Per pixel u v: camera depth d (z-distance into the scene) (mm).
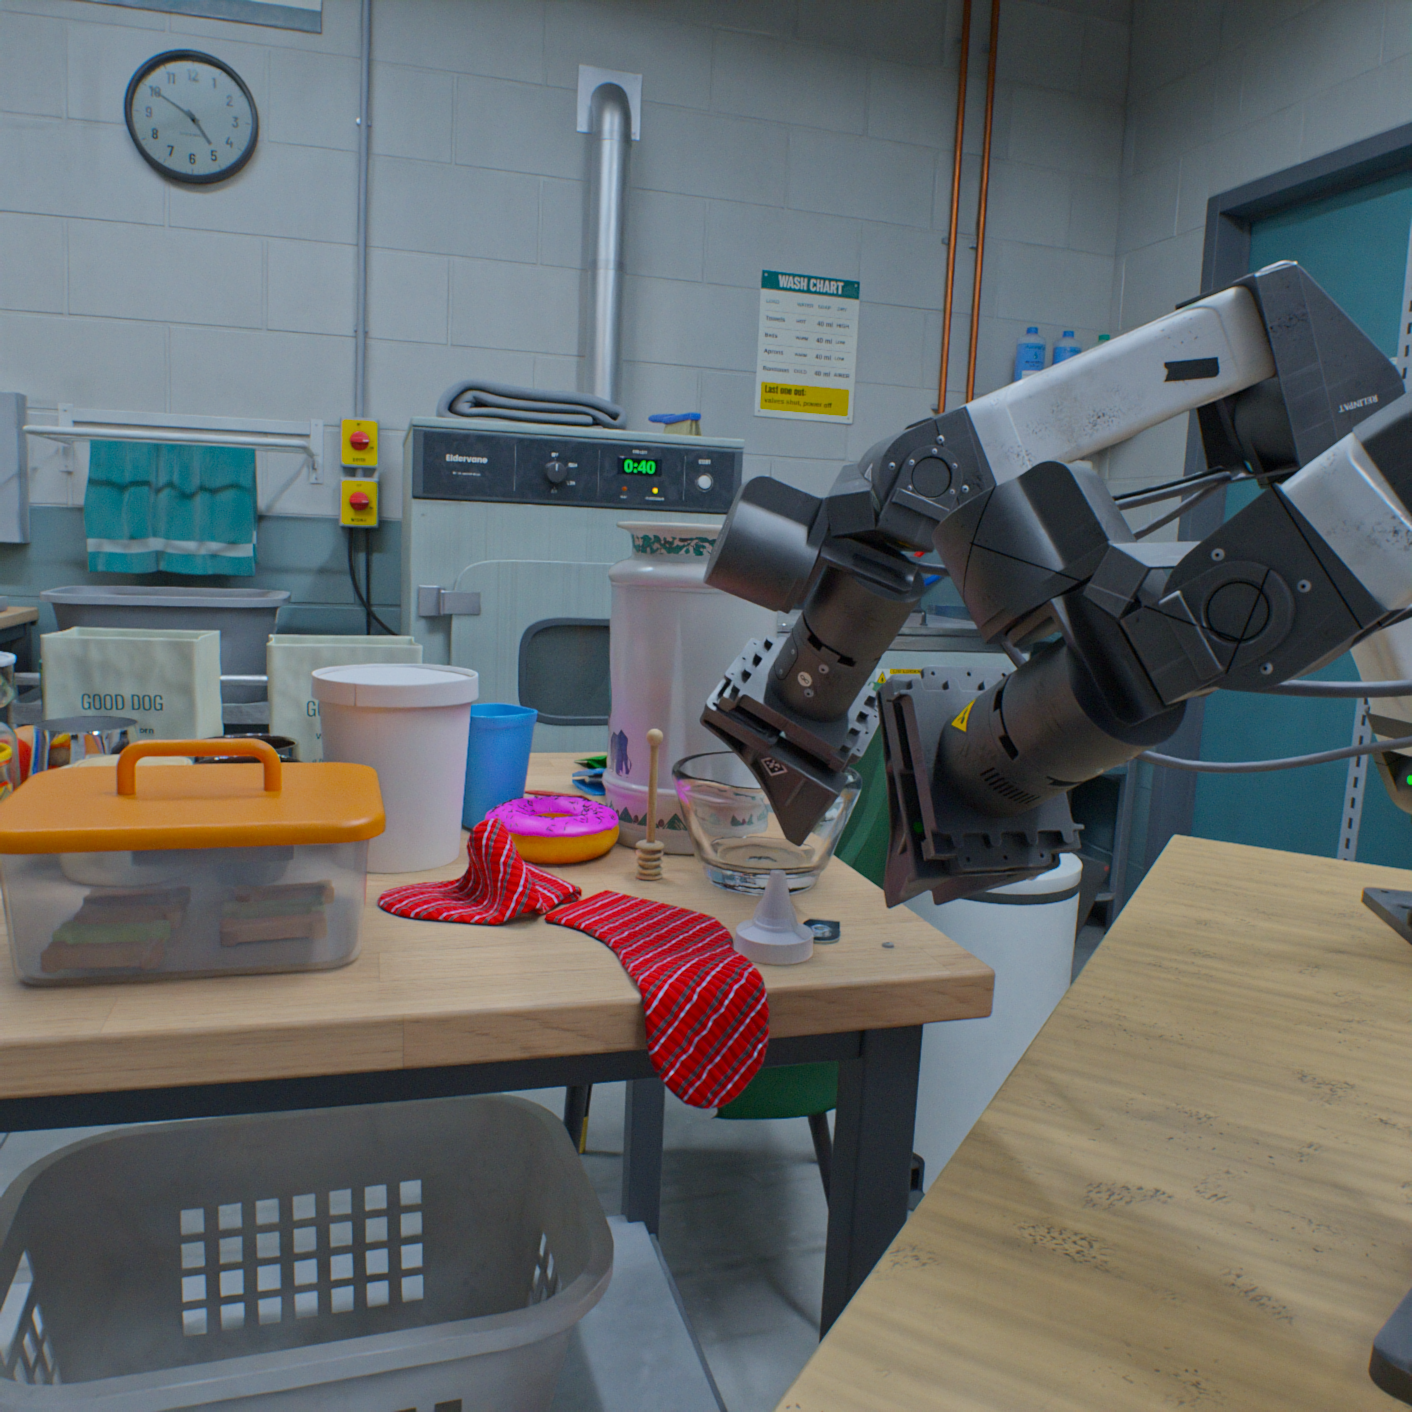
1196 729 3188
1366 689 459
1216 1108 507
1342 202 2705
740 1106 1455
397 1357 784
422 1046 583
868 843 1483
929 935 734
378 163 2779
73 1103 571
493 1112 1140
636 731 897
